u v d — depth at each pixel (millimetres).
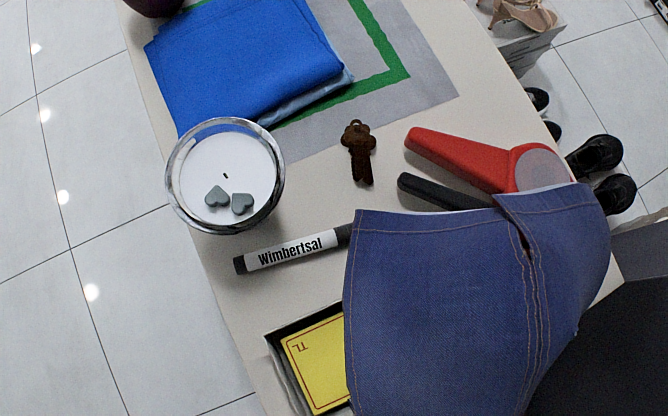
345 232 367
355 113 413
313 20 416
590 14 1418
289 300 370
